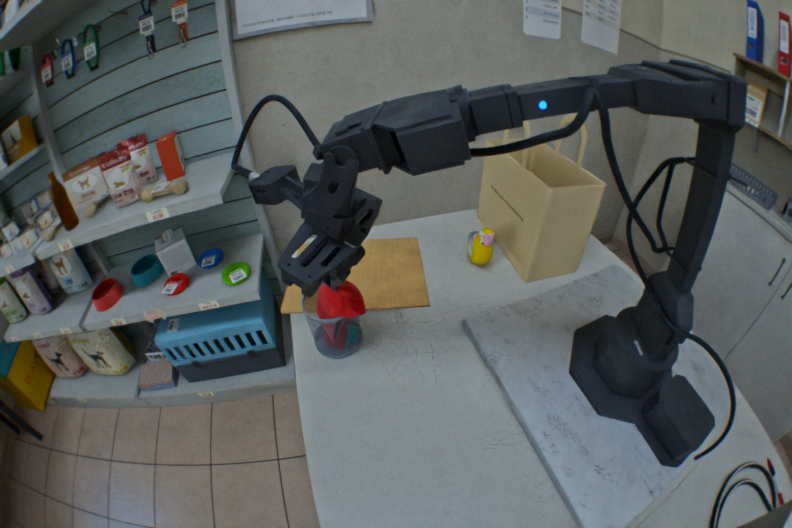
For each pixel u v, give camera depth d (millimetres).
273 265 1193
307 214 308
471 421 375
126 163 603
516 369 417
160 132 784
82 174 659
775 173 631
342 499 292
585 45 1026
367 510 281
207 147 880
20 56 305
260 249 1043
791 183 540
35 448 550
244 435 992
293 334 504
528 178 522
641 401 329
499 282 596
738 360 761
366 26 826
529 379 401
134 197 655
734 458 202
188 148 855
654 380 305
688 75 132
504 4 866
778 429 405
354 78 925
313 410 393
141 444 854
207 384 1044
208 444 933
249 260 993
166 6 551
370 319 532
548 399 371
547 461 300
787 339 485
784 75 328
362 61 896
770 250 603
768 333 601
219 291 870
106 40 513
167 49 639
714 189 185
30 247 525
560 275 603
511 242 625
